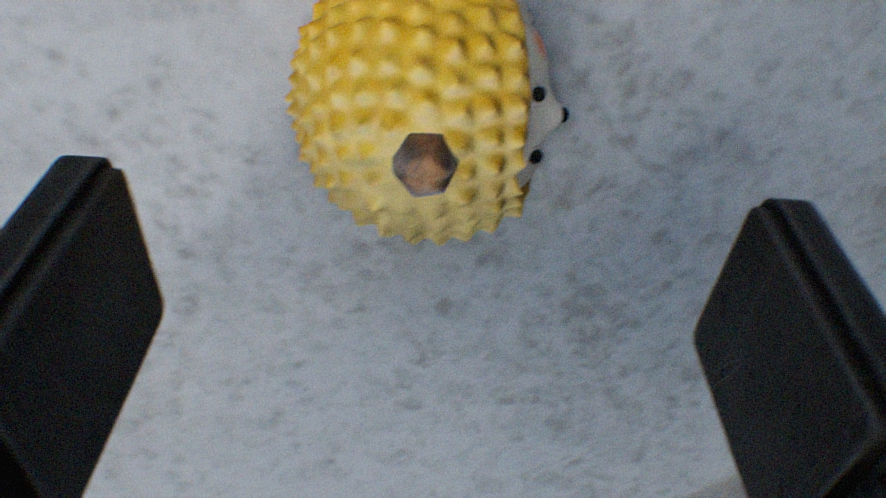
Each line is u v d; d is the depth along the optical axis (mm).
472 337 199
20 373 70
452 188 114
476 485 234
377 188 114
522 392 211
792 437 81
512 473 231
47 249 76
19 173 167
